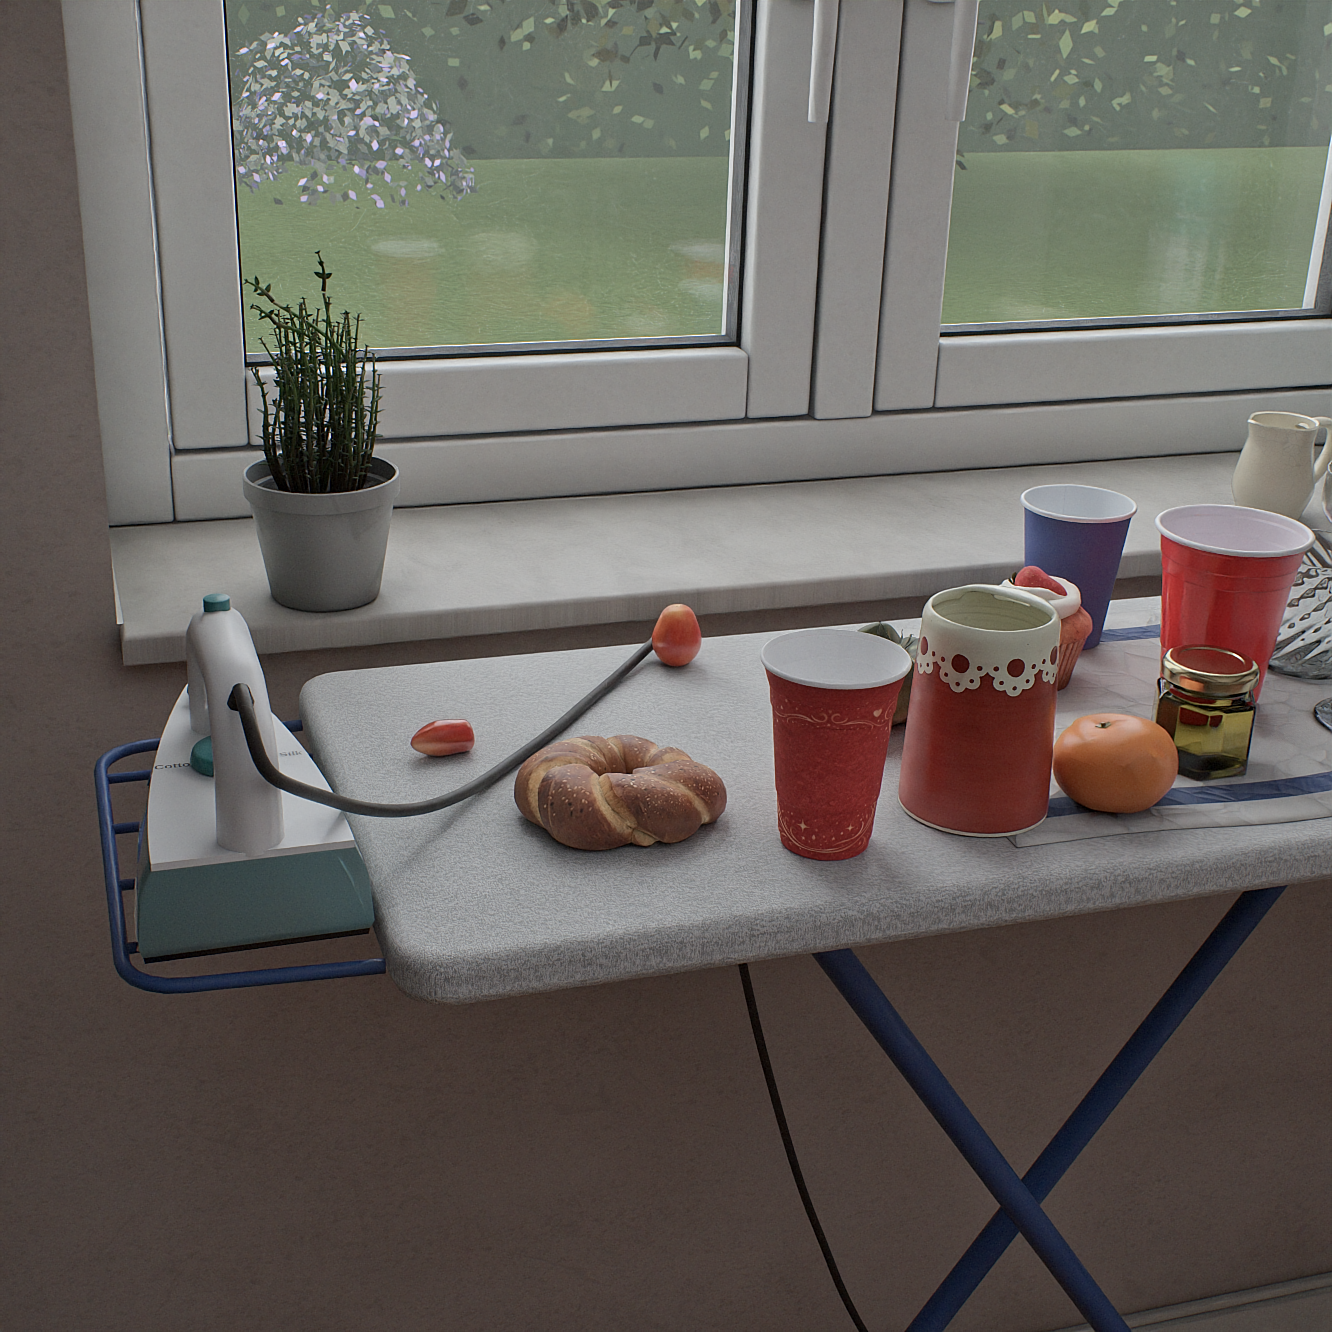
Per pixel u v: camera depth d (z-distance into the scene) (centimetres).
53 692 125.1
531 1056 147.9
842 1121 160.3
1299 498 149.5
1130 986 164.6
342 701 119.3
